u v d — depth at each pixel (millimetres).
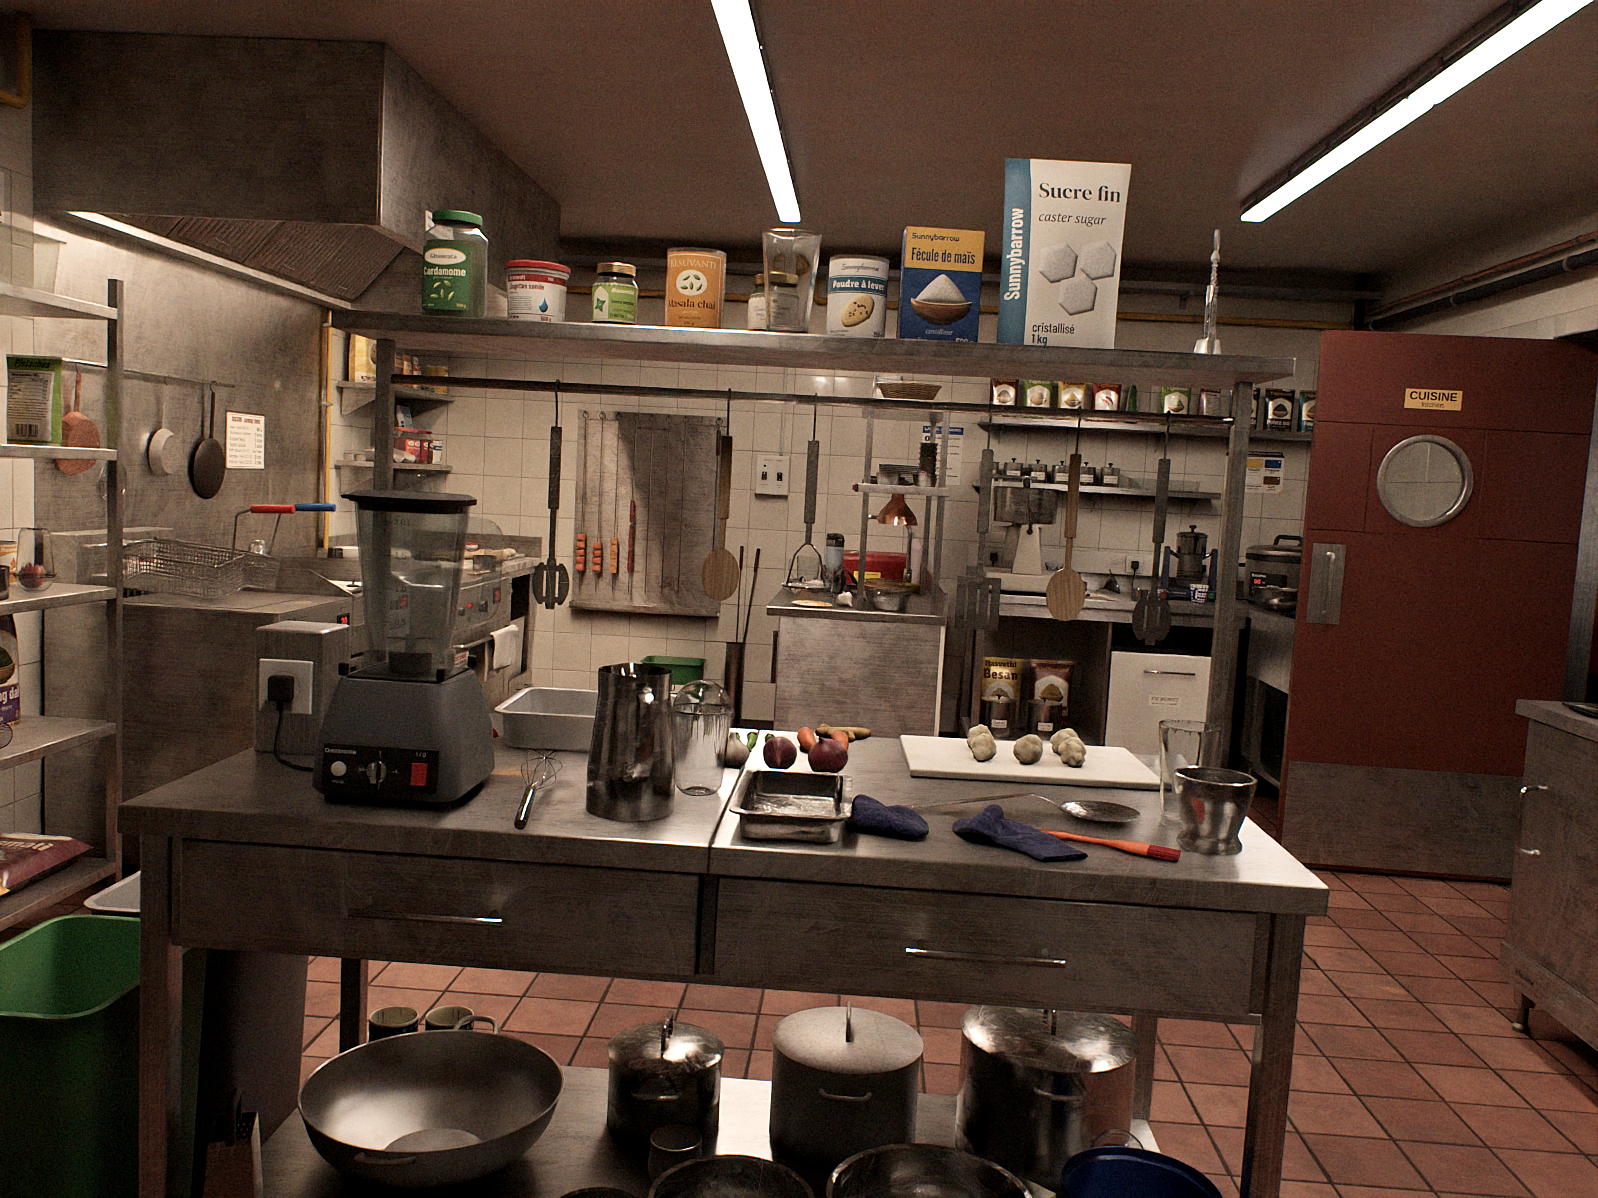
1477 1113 2944
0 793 3694
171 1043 1748
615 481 6678
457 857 1672
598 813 1736
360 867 1675
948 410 1951
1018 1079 2088
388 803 1754
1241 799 1707
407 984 3344
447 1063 2294
